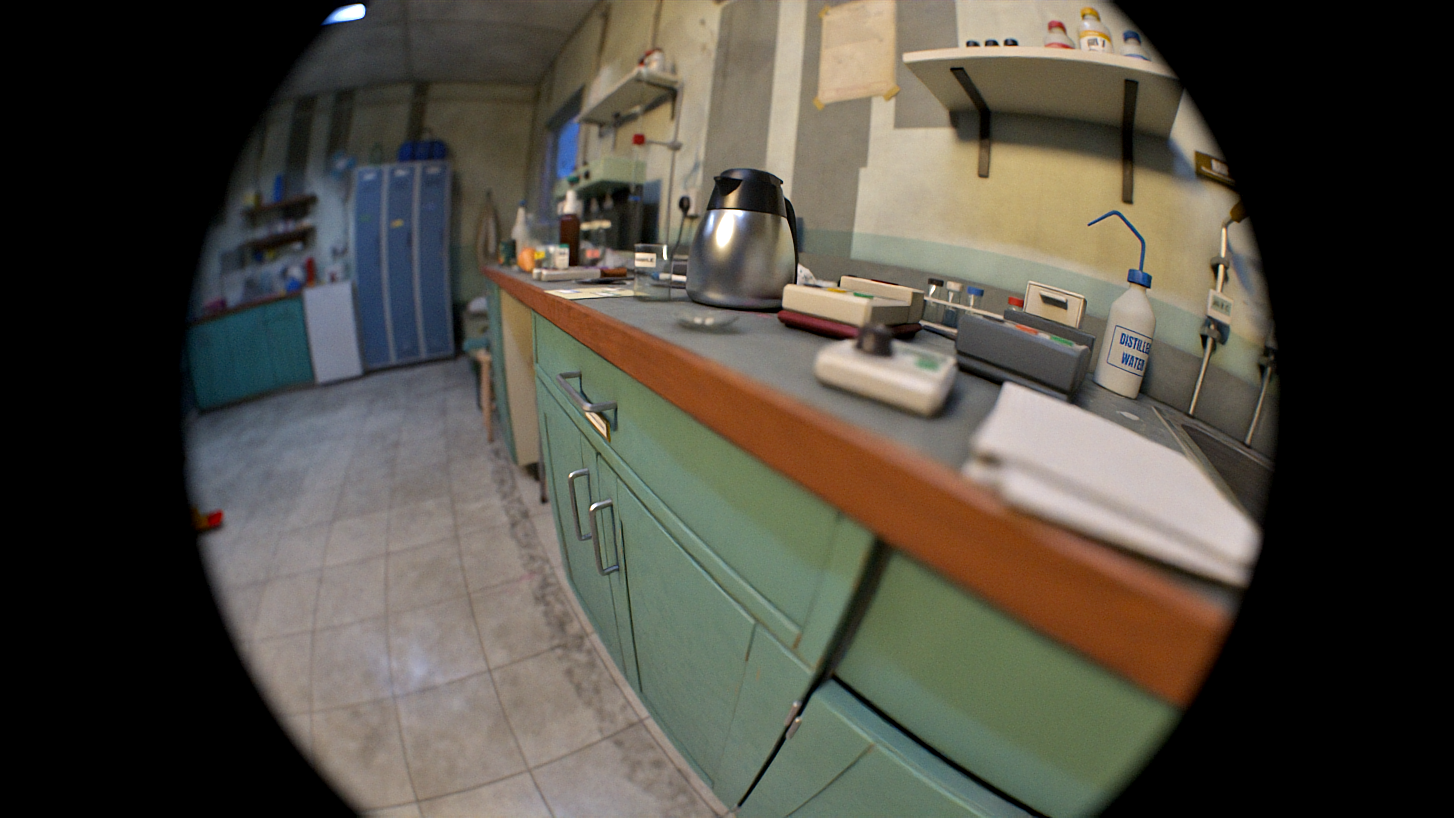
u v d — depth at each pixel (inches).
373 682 21.36
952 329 21.52
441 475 57.17
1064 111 13.53
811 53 27.77
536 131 110.71
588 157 72.20
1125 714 3.04
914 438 6.15
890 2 19.91
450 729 21.01
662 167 50.46
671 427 12.61
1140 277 10.96
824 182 31.11
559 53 86.33
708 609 12.73
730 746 14.33
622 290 21.77
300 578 27.11
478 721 22.95
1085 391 11.89
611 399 16.42
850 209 29.81
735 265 16.74
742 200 16.36
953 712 6.37
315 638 21.55
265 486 37.67
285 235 64.68
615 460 16.92
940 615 6.70
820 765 9.21
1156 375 13.53
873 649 8.23
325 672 18.91
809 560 8.63
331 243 81.50
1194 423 9.60
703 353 9.92
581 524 25.79
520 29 66.85
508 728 23.41
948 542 4.94
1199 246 9.65
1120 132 11.63
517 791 17.99
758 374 8.65
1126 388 12.24
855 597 7.94
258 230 56.15
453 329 126.84
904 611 7.43
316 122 57.33
